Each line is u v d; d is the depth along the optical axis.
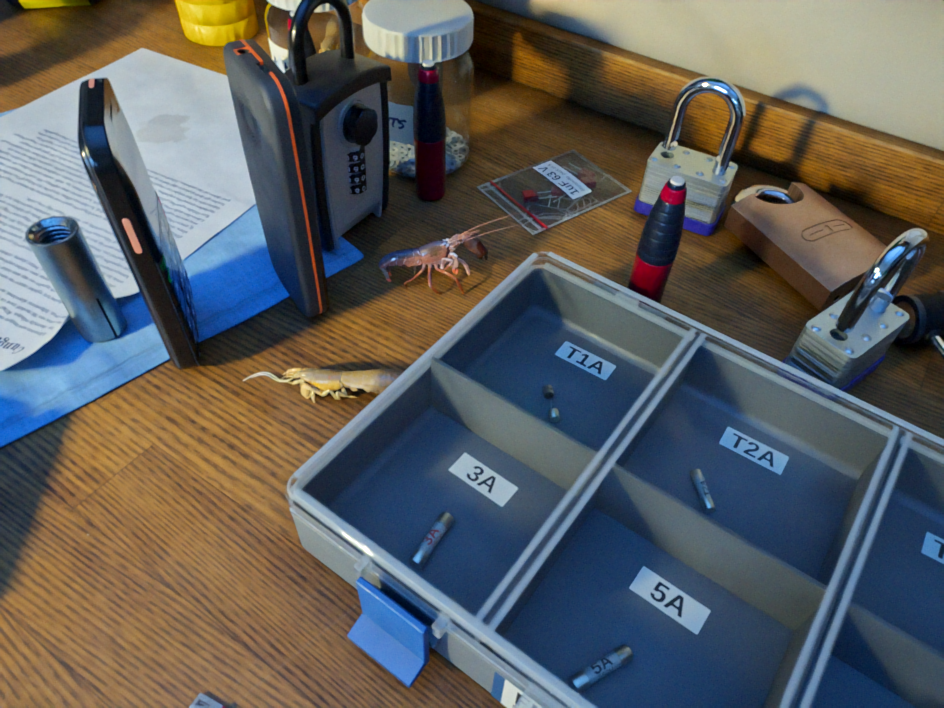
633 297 0.373
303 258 0.335
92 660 0.257
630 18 0.492
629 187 0.471
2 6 0.602
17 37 0.567
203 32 0.567
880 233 0.449
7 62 0.540
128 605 0.270
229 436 0.324
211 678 0.254
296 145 0.293
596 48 0.505
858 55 0.428
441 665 0.261
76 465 0.310
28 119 0.487
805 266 0.388
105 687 0.251
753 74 0.469
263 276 0.394
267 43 0.583
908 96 0.427
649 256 0.349
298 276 0.345
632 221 0.446
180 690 0.251
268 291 0.386
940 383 0.366
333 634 0.267
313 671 0.257
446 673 0.259
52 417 0.324
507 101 0.539
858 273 0.378
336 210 0.393
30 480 0.304
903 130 0.440
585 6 0.505
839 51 0.433
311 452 0.320
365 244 0.419
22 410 0.326
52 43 0.564
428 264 0.387
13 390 0.334
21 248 0.399
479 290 0.397
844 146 0.450
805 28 0.435
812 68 0.447
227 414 0.332
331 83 0.347
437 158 0.426
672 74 0.484
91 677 0.253
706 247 0.432
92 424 0.325
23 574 0.277
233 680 0.254
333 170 0.375
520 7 0.534
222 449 0.319
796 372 0.353
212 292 0.384
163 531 0.291
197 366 0.340
